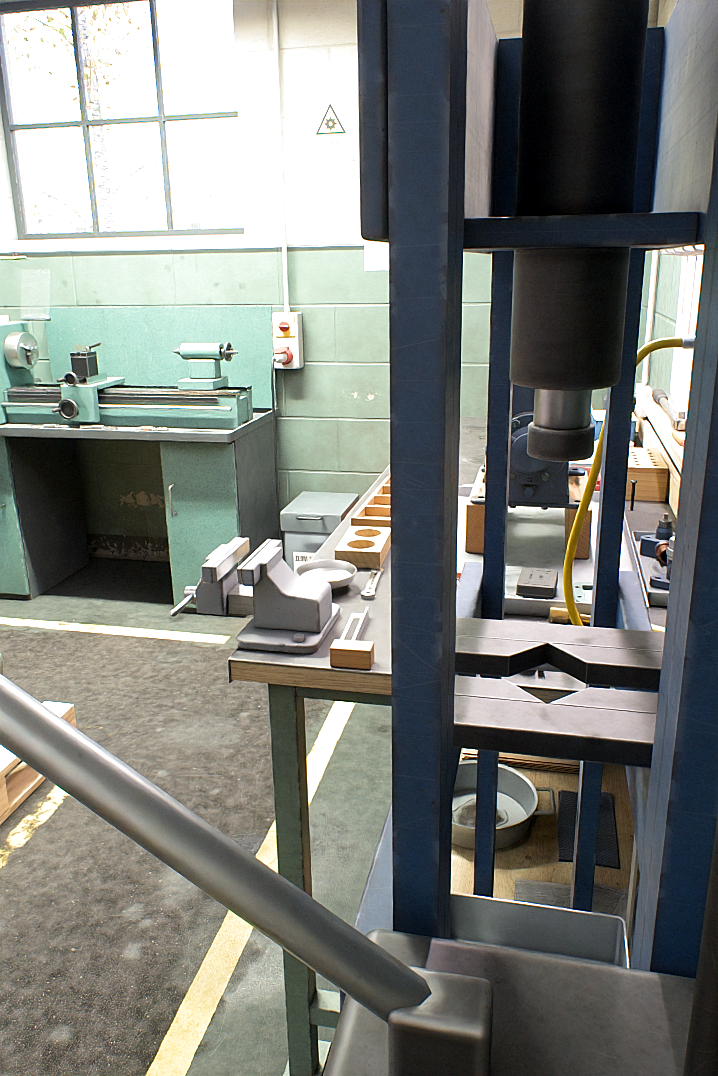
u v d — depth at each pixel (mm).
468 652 760
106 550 4265
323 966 329
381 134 327
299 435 3849
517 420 1529
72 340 3901
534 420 656
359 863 2059
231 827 2200
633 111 565
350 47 3317
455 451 402
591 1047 356
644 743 613
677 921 403
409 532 374
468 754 2115
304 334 3703
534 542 1708
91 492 4183
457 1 326
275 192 3548
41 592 3819
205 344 3447
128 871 2046
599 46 542
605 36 540
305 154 3475
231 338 3726
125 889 1987
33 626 3469
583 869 1074
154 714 2766
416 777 411
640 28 551
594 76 547
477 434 2814
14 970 1762
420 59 316
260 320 3672
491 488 952
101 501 4186
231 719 2727
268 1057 1558
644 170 823
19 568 3688
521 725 638
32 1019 1646
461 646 772
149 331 3803
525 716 651
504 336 899
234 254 3666
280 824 1348
